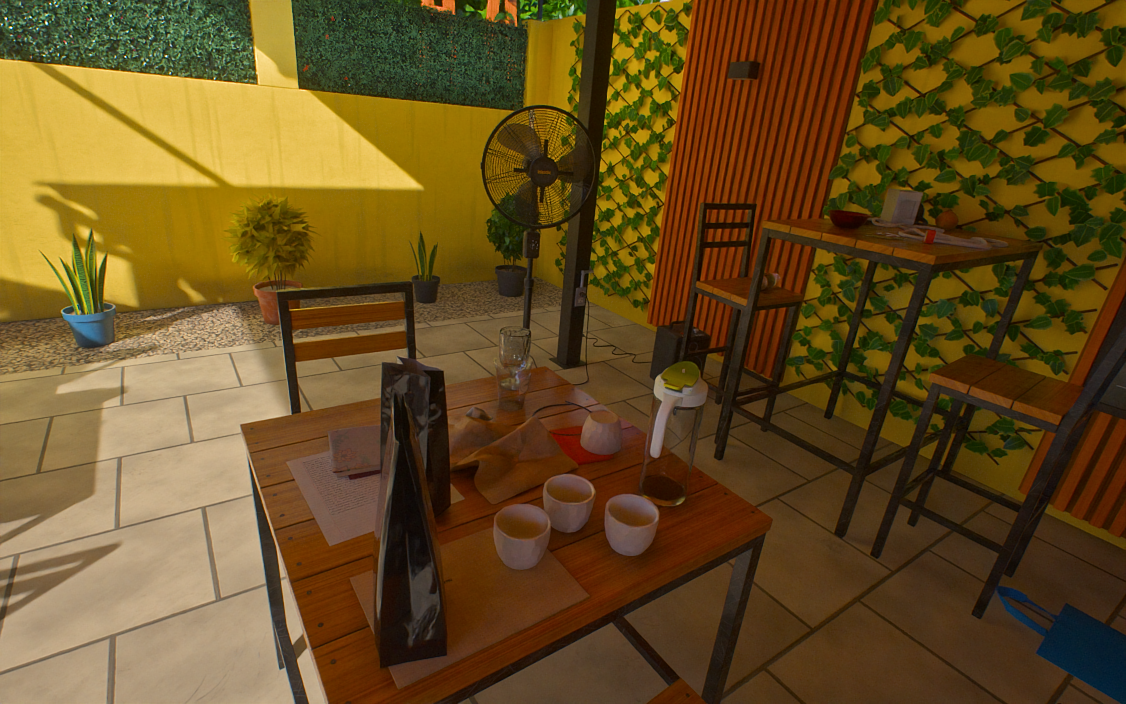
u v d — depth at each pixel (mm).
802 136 3071
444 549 925
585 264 3325
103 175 3475
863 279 2859
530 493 1090
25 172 3277
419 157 4515
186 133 3630
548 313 4500
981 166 2458
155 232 3722
